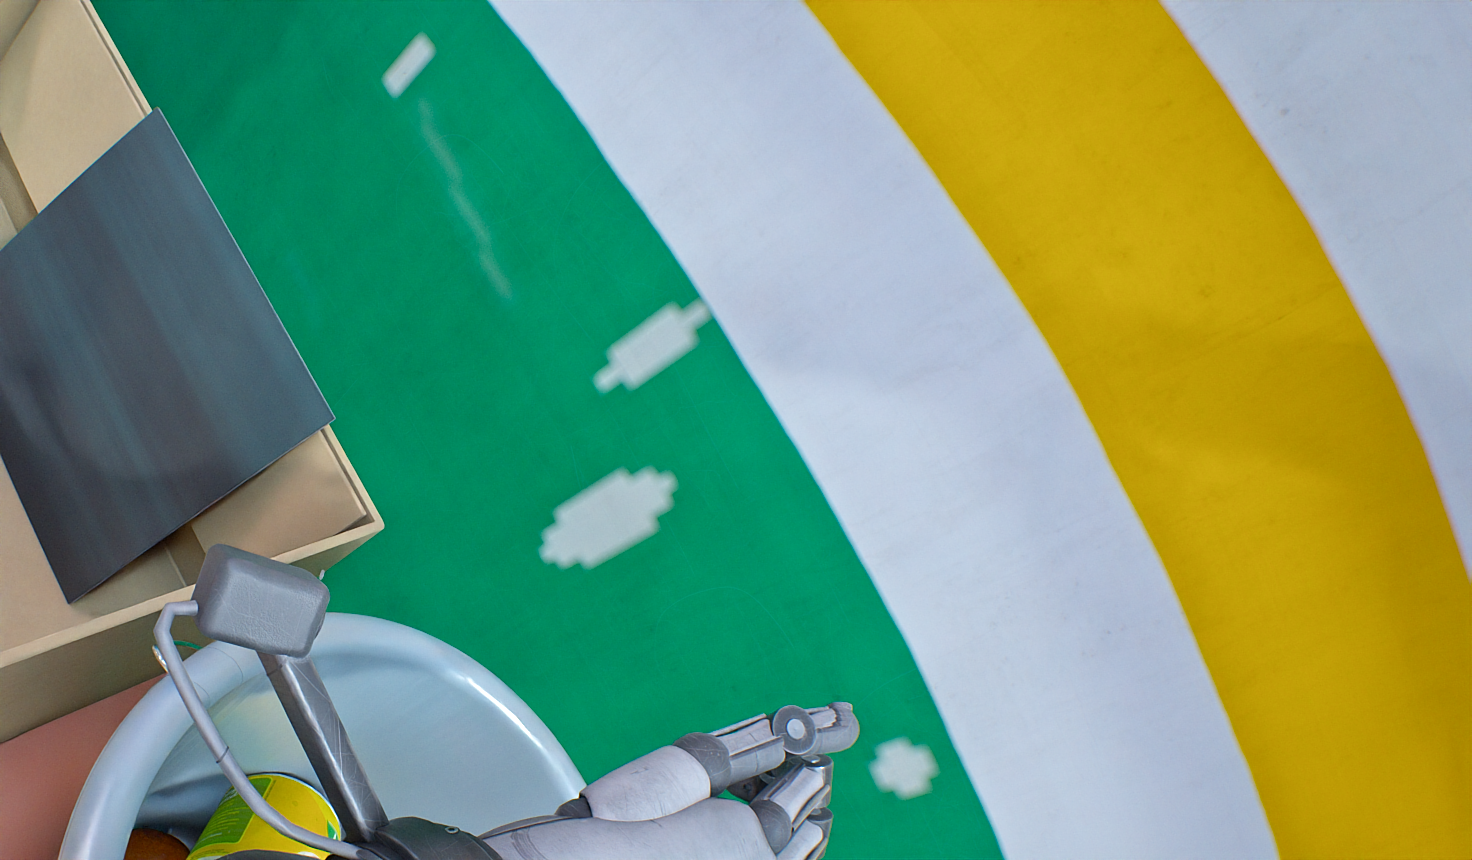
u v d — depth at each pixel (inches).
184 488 20.53
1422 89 8.51
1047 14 12.68
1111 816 15.30
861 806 19.34
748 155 17.47
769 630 20.02
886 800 18.88
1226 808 13.55
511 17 20.12
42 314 21.85
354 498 19.22
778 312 18.03
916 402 16.53
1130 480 13.96
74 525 21.74
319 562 19.00
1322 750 12.04
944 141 14.74
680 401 20.14
